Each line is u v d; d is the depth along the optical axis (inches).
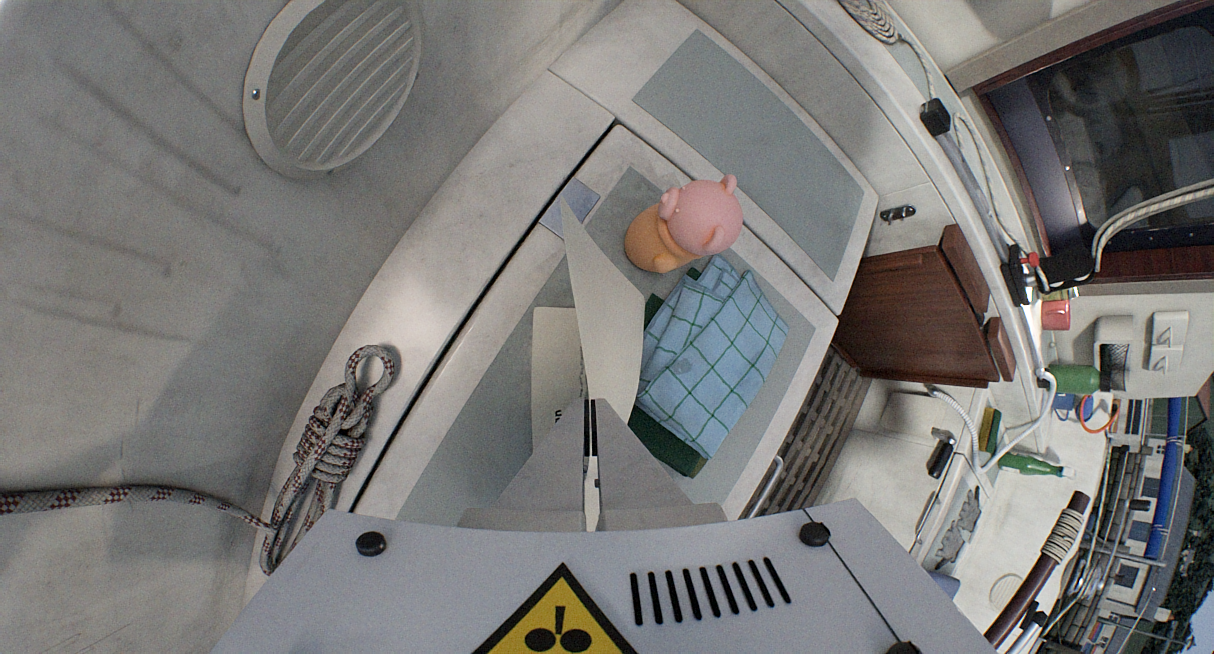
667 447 14.39
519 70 12.82
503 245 14.10
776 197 17.56
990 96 16.54
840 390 37.55
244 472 9.39
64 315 2.21
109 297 3.19
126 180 2.80
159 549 5.21
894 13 15.60
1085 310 18.75
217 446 7.70
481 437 13.70
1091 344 19.84
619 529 3.13
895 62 14.66
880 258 22.46
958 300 19.54
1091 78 7.81
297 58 4.68
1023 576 19.86
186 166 3.92
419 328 13.22
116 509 3.72
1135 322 12.95
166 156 3.40
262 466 10.45
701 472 16.14
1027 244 20.78
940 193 16.59
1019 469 24.64
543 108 14.55
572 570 2.28
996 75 13.39
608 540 2.59
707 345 15.10
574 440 5.27
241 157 5.06
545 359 14.31
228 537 8.85
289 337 9.55
